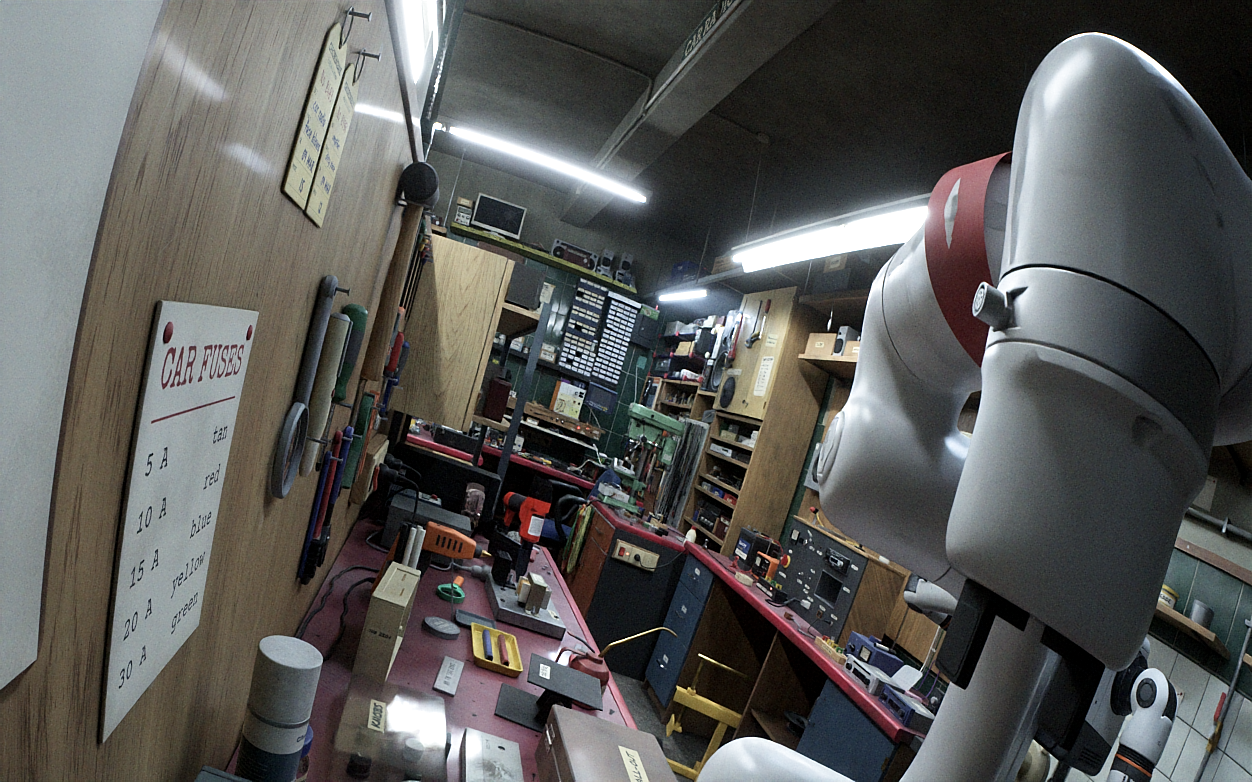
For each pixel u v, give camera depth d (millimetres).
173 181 229
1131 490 99
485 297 1627
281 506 679
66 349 187
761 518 3830
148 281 241
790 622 2623
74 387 212
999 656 290
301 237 443
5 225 135
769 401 3614
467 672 1158
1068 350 101
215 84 227
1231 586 895
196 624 456
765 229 4387
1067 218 95
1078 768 840
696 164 3823
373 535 1692
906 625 2523
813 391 3566
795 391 3578
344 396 725
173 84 196
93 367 221
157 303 256
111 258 206
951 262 180
